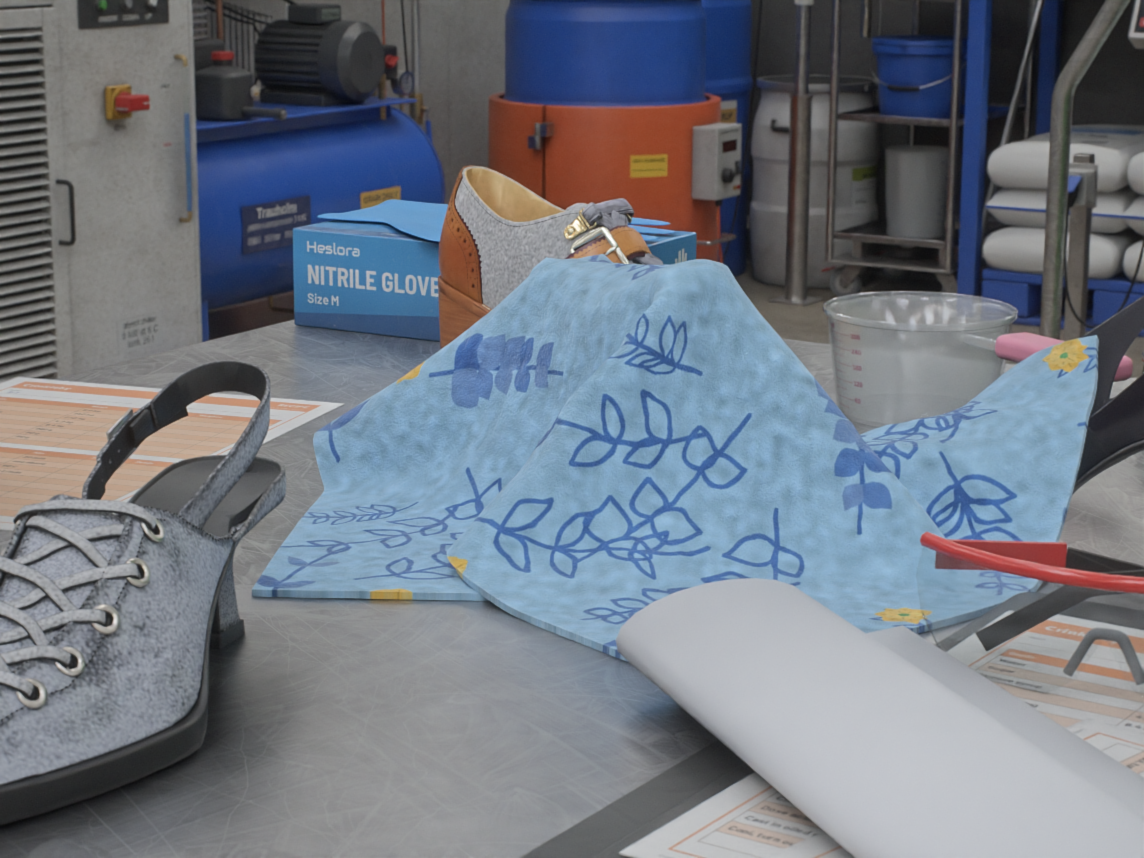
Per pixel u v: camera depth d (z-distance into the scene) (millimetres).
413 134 6138
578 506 1000
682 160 6583
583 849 717
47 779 747
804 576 986
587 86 6513
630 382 1007
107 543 806
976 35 6650
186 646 810
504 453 1092
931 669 849
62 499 819
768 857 701
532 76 6587
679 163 6578
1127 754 786
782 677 771
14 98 4556
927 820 661
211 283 5461
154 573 810
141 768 776
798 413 1013
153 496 909
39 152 4634
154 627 801
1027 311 6741
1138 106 7128
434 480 1114
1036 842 635
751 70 7760
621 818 741
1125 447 1055
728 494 1007
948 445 1047
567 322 1072
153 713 788
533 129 6552
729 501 1006
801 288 7073
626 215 1351
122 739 775
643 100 6536
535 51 6564
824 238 7275
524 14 6582
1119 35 7117
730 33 7318
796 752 725
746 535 1000
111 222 4828
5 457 1210
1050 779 676
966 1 6736
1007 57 7308
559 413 1013
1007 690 850
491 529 995
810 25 7623
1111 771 751
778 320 6803
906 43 6839
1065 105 2821
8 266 4576
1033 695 845
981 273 7431
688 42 6595
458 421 1118
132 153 4858
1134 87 7124
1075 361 1084
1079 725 813
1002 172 6683
